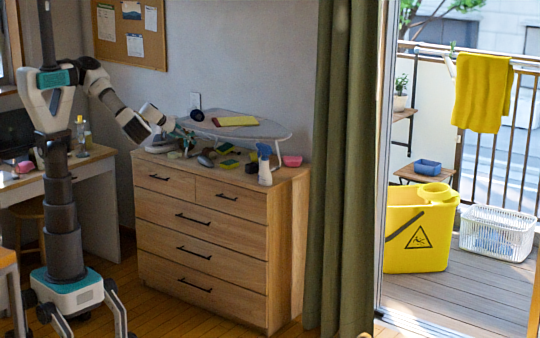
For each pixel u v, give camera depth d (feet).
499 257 15.047
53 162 10.730
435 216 14.075
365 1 10.455
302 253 12.666
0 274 7.720
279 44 12.320
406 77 16.442
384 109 11.832
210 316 12.936
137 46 14.227
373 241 11.755
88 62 10.835
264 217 11.612
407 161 16.979
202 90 13.600
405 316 12.941
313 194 11.637
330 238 11.661
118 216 15.986
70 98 10.702
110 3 14.360
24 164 12.748
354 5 10.359
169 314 12.991
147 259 13.561
